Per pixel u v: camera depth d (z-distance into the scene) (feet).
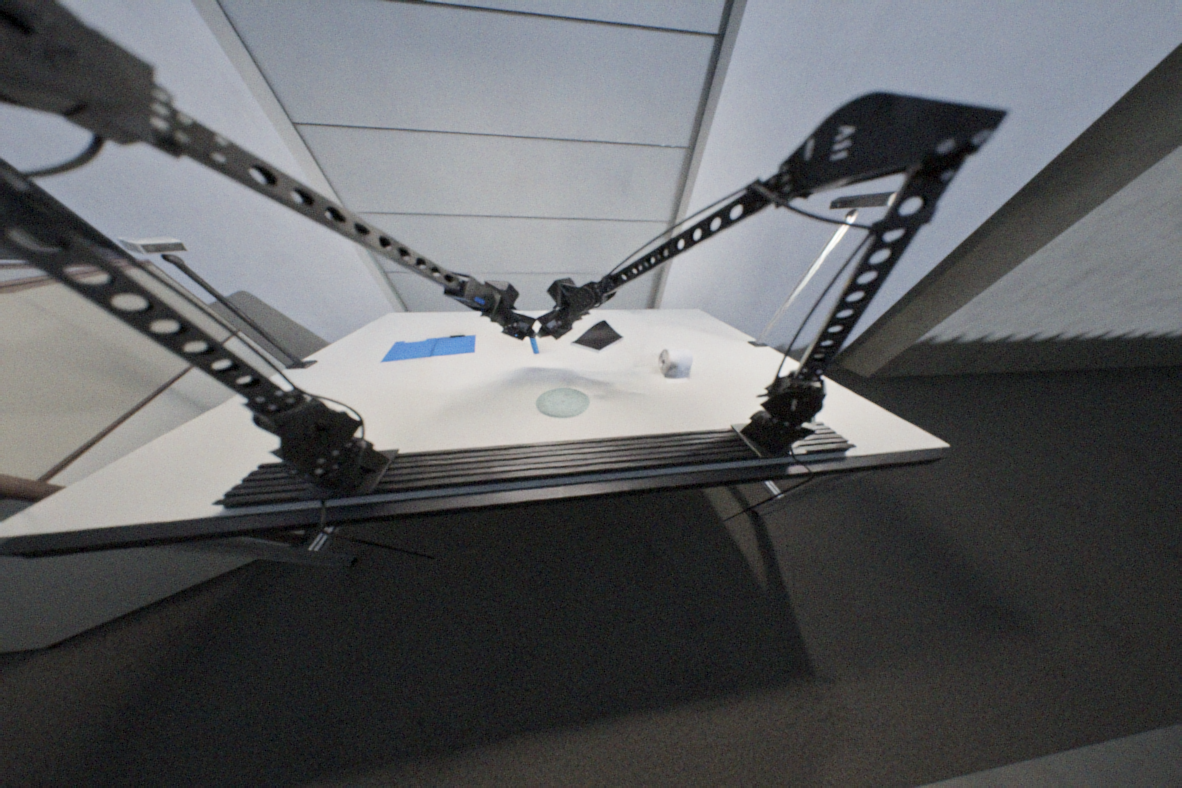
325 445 1.123
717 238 4.318
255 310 4.513
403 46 2.772
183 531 1.213
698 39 2.926
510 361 2.796
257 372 0.902
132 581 2.344
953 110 0.612
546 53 2.899
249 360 3.843
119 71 0.523
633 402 2.185
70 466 1.782
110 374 2.238
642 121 3.402
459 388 2.312
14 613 2.007
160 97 0.574
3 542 1.155
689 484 1.508
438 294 5.079
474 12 2.654
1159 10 2.847
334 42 2.712
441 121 3.227
